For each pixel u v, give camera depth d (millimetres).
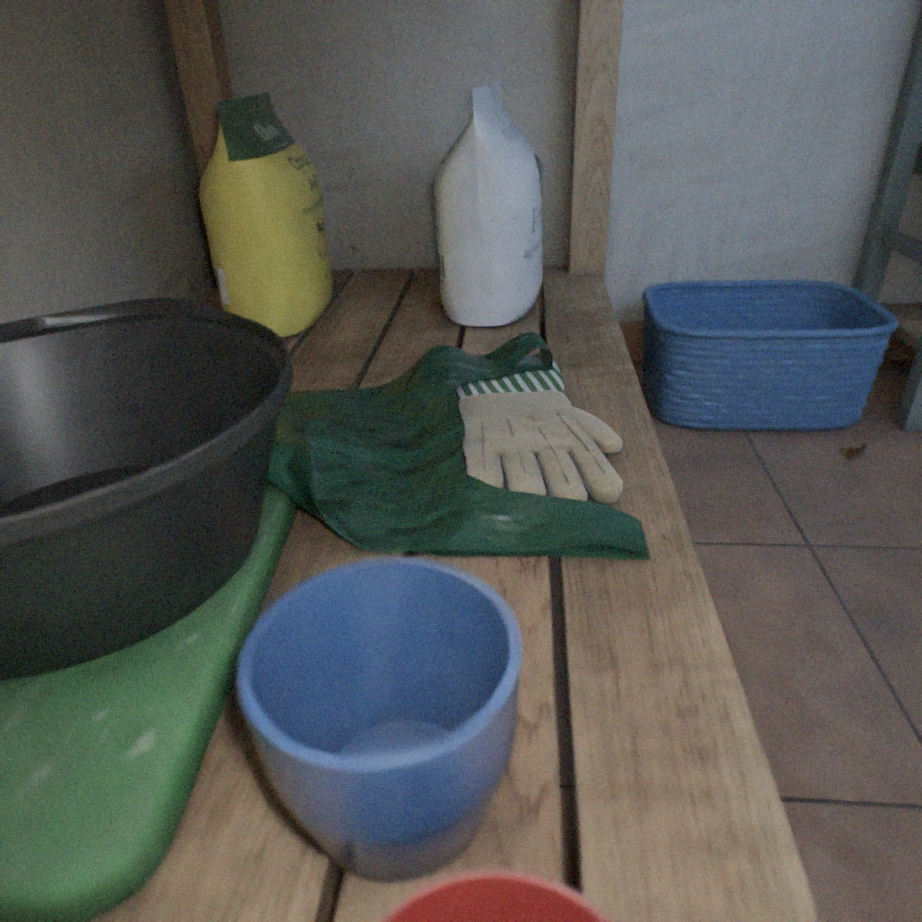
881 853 460
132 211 895
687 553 463
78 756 312
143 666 358
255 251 796
